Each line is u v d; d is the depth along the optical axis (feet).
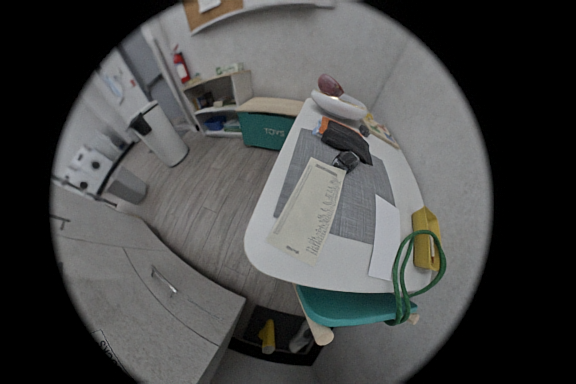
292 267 0.420
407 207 0.513
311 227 0.479
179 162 3.029
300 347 1.010
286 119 1.984
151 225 2.140
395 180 0.619
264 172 2.725
